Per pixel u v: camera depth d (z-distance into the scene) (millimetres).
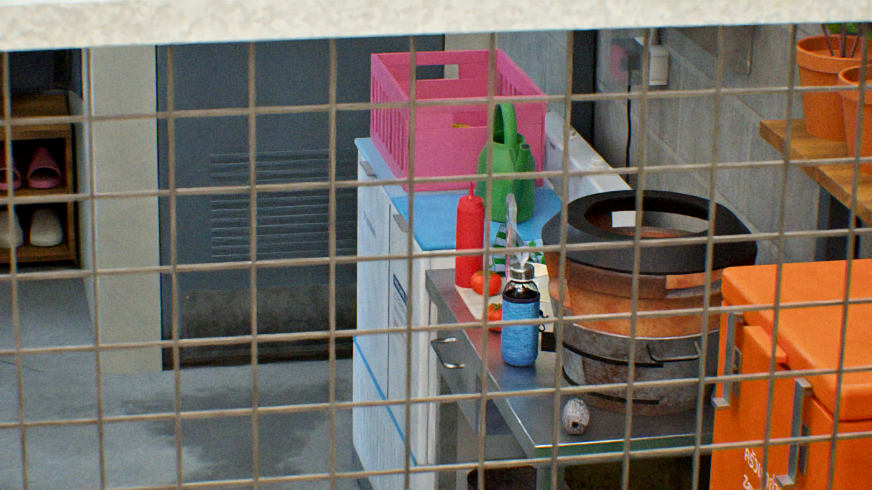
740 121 4154
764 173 4044
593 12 1412
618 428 3757
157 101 5848
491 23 1401
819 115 3371
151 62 5802
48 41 1349
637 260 1491
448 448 4551
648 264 3670
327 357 6186
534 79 5616
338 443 5648
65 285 6687
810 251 3840
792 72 1471
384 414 5000
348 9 1380
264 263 1444
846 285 1529
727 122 4226
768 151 4017
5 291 6630
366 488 5272
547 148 4975
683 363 3760
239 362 6142
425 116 4781
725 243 3727
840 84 3209
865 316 2746
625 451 1535
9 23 1340
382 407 5019
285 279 6062
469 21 1397
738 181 4183
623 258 3681
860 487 2576
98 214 5902
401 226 4627
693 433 3741
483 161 4651
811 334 2687
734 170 4202
